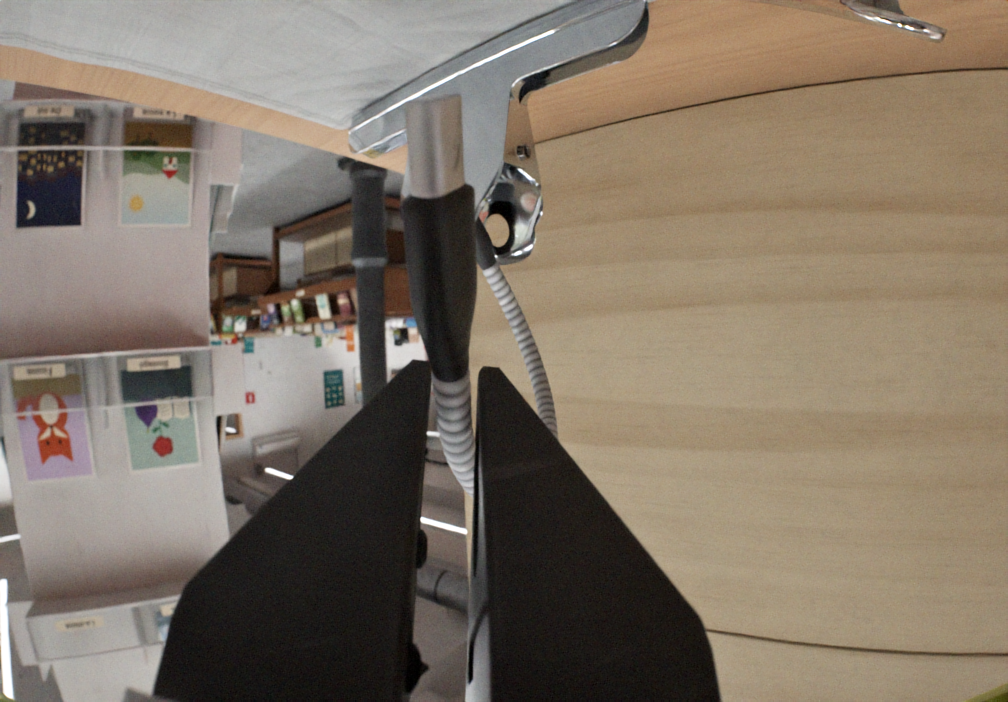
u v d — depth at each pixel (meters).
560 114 0.223
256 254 5.317
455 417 0.082
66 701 0.428
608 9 0.124
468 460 0.091
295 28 0.136
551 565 0.054
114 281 0.509
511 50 0.148
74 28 0.101
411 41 0.153
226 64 0.148
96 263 0.493
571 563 0.054
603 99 0.206
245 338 5.307
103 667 0.469
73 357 0.444
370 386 2.701
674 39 0.153
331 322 3.616
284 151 2.473
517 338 0.182
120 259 0.513
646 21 0.123
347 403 10.130
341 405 9.964
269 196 3.239
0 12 0.080
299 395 9.089
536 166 0.159
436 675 2.931
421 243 0.061
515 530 0.058
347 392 10.139
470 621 0.067
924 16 0.107
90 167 0.481
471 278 0.070
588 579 0.052
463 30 0.149
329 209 3.780
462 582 3.507
